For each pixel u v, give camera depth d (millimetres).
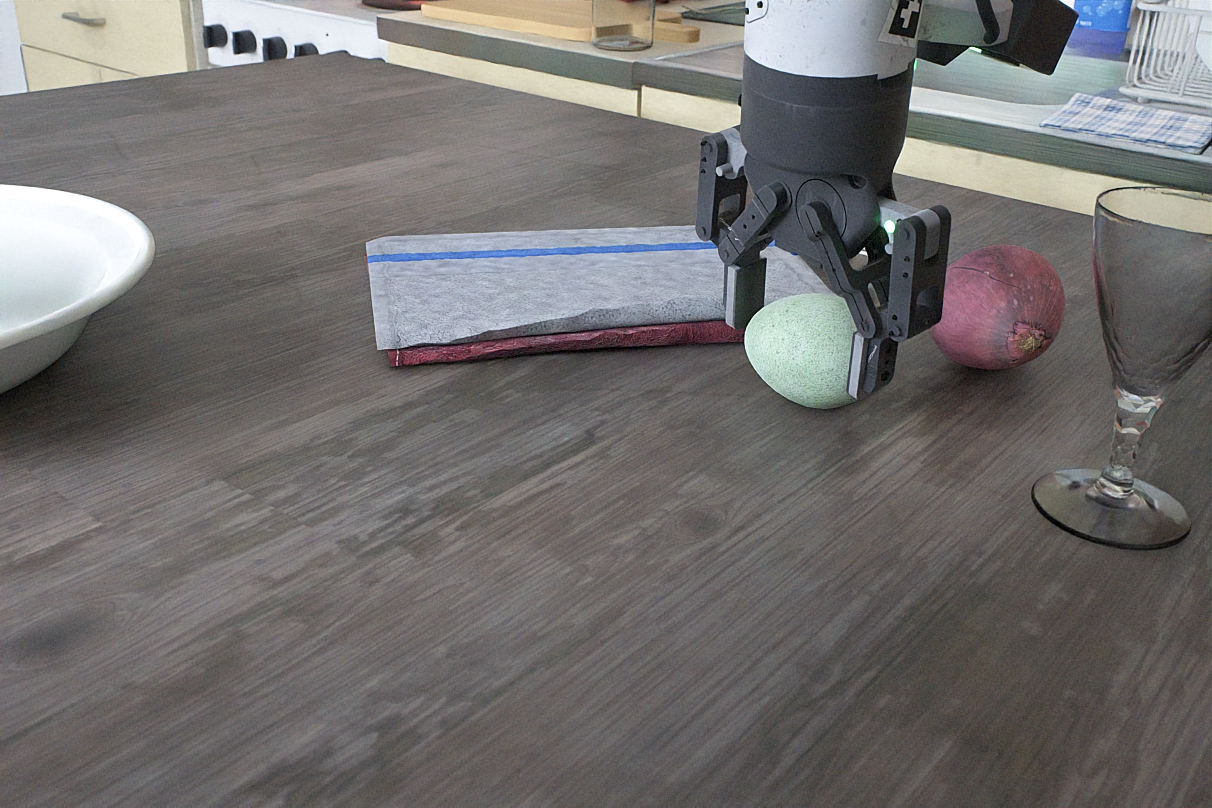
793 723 395
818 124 497
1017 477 554
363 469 540
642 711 398
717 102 1291
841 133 499
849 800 364
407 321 661
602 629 438
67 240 687
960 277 636
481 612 445
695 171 1041
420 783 364
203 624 432
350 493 520
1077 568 486
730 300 620
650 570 474
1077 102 1138
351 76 1378
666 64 1303
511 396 615
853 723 396
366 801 357
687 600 456
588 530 499
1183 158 988
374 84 1341
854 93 489
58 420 573
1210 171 978
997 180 1114
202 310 708
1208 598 470
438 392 616
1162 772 380
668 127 1194
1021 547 499
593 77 1375
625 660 422
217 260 789
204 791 358
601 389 626
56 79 2254
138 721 385
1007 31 517
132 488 518
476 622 439
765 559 484
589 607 450
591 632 436
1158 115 1100
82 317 552
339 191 946
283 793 358
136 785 359
